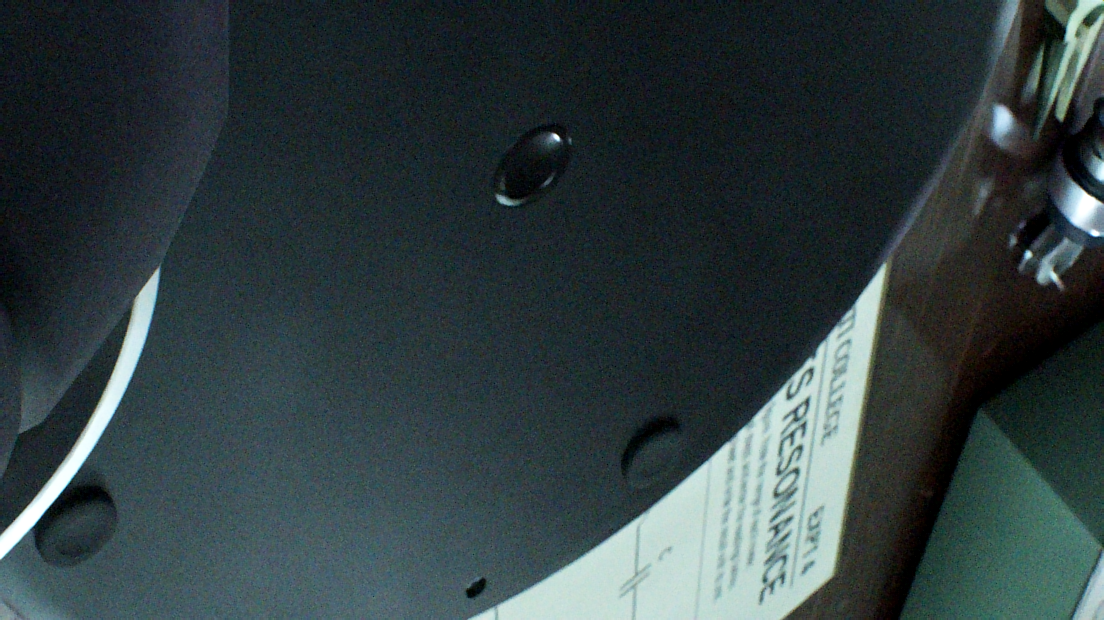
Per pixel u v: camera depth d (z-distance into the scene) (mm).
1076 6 684
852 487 823
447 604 569
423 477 533
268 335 476
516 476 552
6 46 69
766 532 787
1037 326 848
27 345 71
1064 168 749
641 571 738
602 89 486
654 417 569
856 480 821
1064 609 840
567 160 493
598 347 539
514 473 551
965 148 715
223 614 524
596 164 499
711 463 724
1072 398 845
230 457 493
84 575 490
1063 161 750
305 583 533
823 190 549
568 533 579
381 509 532
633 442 570
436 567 557
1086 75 742
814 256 564
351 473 518
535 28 464
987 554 863
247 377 480
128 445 473
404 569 551
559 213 503
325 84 442
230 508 503
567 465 561
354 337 491
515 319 516
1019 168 752
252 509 507
